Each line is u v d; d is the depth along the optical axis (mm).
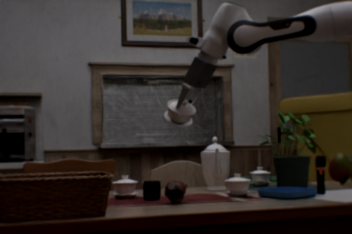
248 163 4821
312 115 4125
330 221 1707
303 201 1753
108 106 4682
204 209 1602
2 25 4323
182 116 1707
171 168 2531
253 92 4880
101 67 4499
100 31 4532
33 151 3894
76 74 4464
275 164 2161
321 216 1628
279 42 5088
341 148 4006
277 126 4912
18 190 1414
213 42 1654
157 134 4785
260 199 1833
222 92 4796
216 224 1540
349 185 2313
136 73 4582
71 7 4476
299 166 2111
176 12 4706
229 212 1551
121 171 4514
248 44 1547
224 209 1592
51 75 4409
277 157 2133
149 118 4777
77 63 4470
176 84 4855
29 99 4344
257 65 4901
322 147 4080
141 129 4751
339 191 2054
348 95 3973
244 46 1551
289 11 5010
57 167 2459
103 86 4678
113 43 4557
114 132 4689
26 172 2399
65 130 4421
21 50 4355
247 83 4868
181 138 4848
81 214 1471
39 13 4405
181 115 1703
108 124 4676
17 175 1630
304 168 2122
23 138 4196
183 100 1691
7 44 4328
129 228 1472
